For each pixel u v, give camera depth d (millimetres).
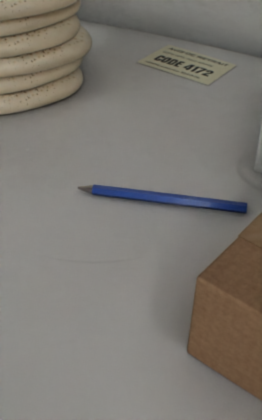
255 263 283
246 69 623
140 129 517
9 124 527
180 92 576
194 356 317
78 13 775
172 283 365
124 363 316
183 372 311
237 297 265
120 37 697
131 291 360
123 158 479
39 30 508
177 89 581
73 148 492
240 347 281
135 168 468
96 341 329
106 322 340
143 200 431
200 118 533
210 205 420
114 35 703
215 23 678
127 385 304
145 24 731
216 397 297
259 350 271
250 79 602
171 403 295
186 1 679
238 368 292
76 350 323
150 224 412
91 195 439
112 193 432
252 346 273
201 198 423
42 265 379
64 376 309
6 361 316
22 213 422
